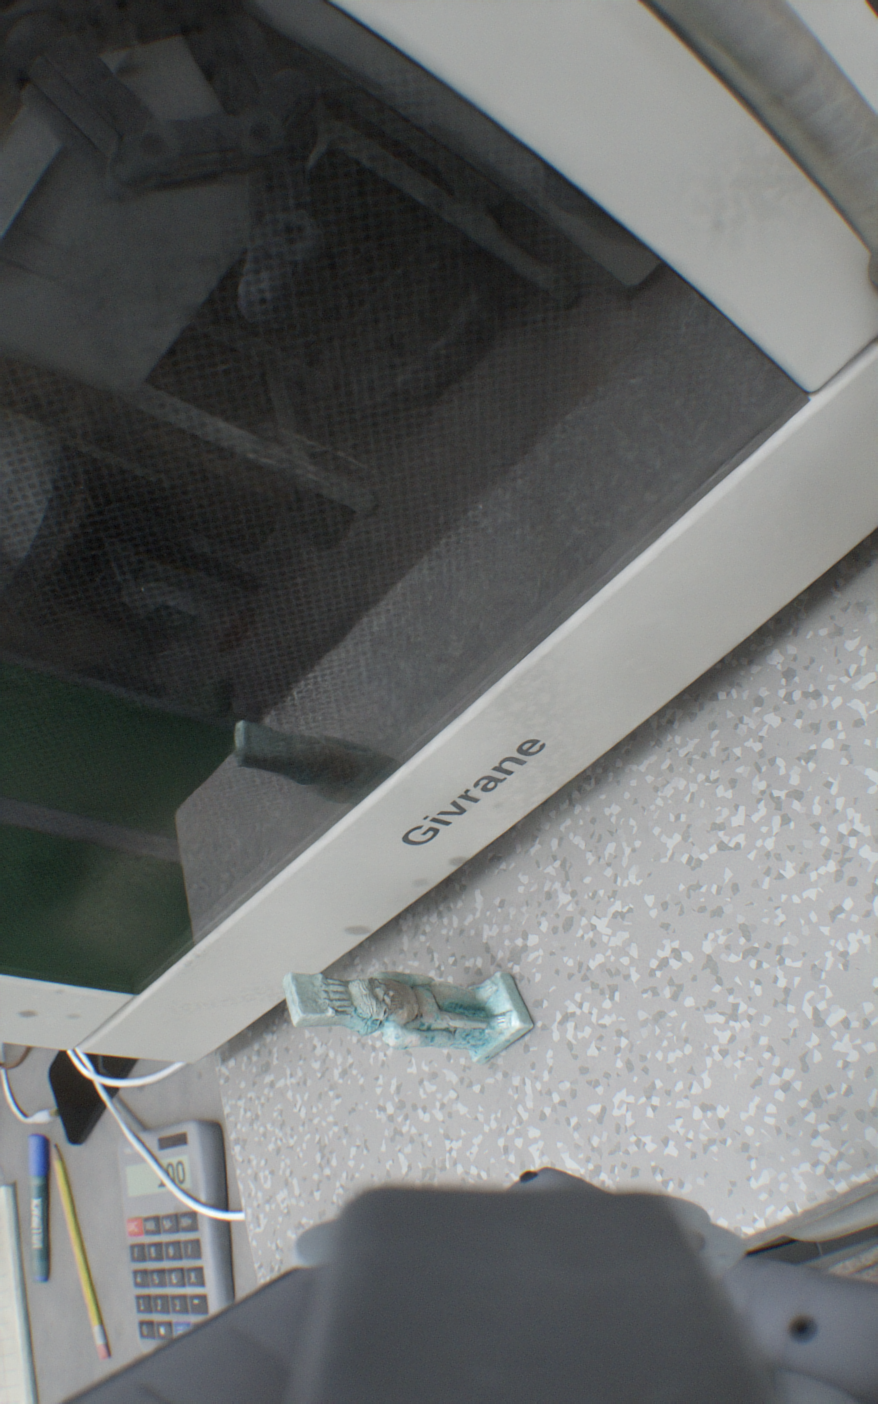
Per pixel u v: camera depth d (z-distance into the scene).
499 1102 0.278
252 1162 0.346
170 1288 0.580
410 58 0.128
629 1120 0.247
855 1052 0.210
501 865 0.303
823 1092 0.213
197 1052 0.351
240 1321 0.072
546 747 0.258
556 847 0.290
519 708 0.243
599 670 0.239
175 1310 0.567
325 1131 0.325
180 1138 0.604
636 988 0.258
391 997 0.257
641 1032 0.253
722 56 0.093
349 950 0.317
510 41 0.127
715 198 0.153
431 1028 0.264
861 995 0.214
